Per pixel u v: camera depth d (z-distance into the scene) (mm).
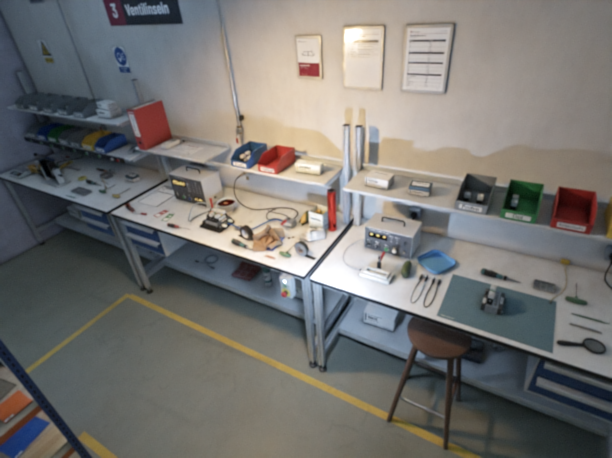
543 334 1769
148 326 3247
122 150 3407
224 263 3530
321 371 2735
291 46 2333
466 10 1790
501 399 2468
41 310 3524
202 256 3649
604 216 1788
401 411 2452
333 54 2224
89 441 2453
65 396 2744
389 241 2294
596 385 1620
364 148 2439
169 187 3368
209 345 3024
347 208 2608
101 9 2989
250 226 2750
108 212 3125
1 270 4102
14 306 3600
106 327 3277
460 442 2268
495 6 1728
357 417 2442
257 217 2846
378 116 2279
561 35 1664
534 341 1741
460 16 1814
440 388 2563
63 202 4617
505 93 1883
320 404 2535
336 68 2259
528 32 1716
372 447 2283
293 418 2470
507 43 1776
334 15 2108
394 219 2298
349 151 2394
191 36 2680
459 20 1825
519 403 2270
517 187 1953
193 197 3045
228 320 3231
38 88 4056
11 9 3580
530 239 2197
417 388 2576
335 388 2624
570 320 1827
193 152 2895
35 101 3672
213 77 2769
